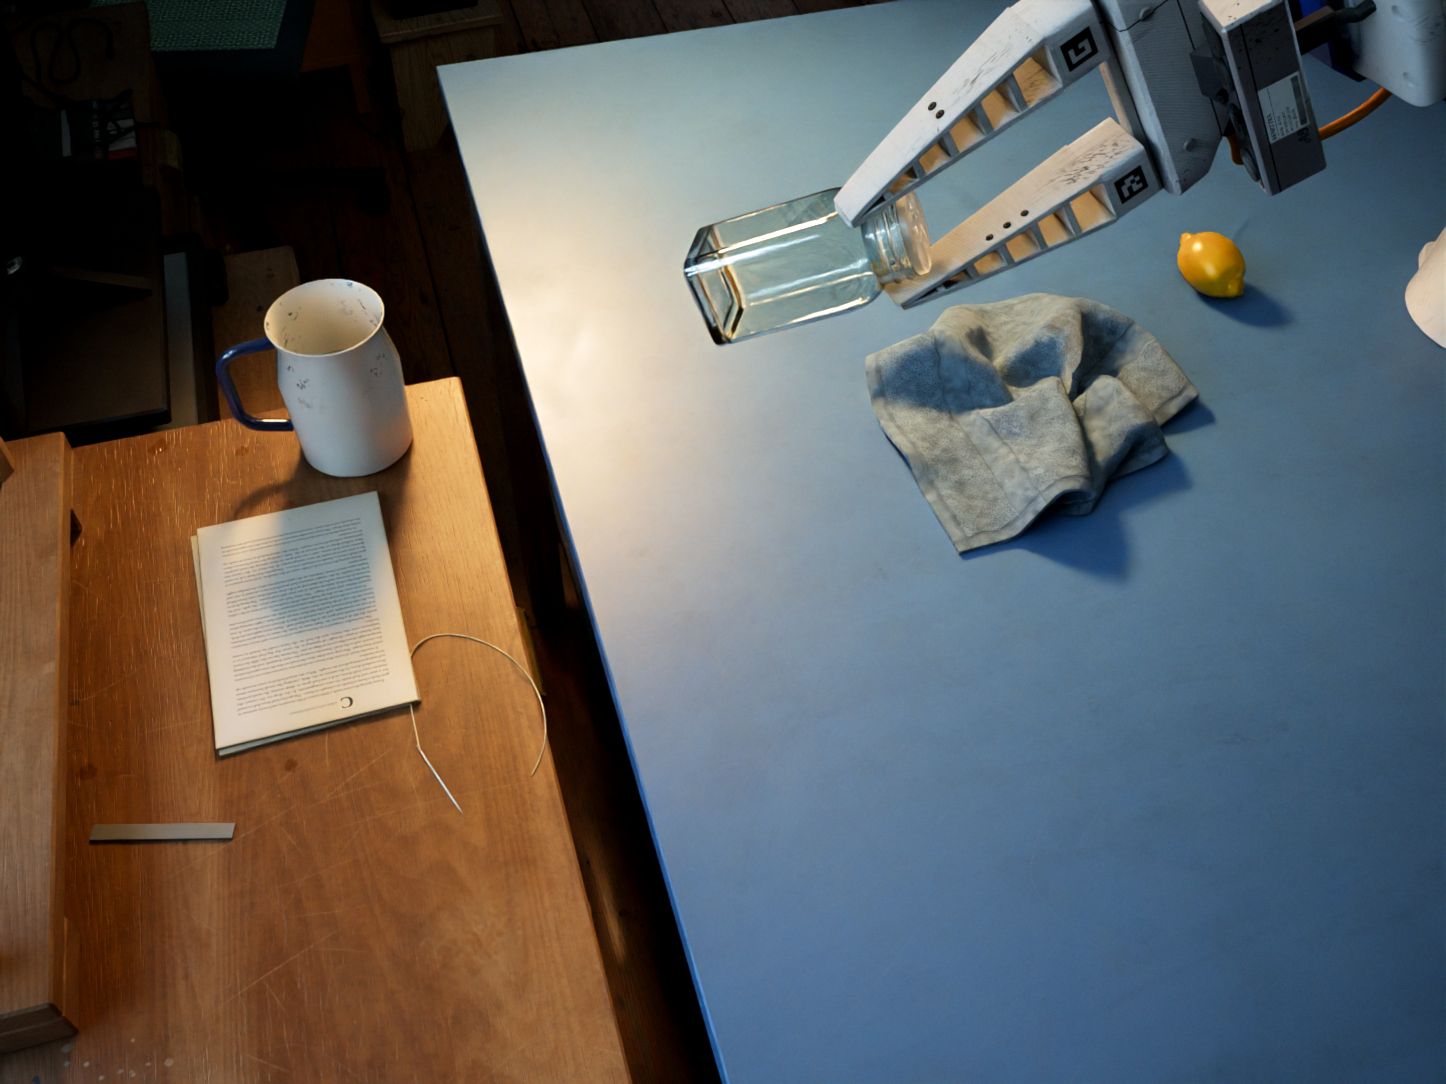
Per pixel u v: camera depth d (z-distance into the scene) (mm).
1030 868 854
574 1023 799
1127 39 549
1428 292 1177
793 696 934
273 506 1051
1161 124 581
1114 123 607
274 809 885
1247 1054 782
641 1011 1714
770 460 1075
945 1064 776
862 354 1155
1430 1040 789
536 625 2094
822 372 1140
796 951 818
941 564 1010
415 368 2455
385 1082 776
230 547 1019
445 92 1399
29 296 1308
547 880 856
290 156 2861
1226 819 878
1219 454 1086
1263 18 503
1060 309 1125
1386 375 1147
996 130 563
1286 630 975
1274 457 1084
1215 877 852
